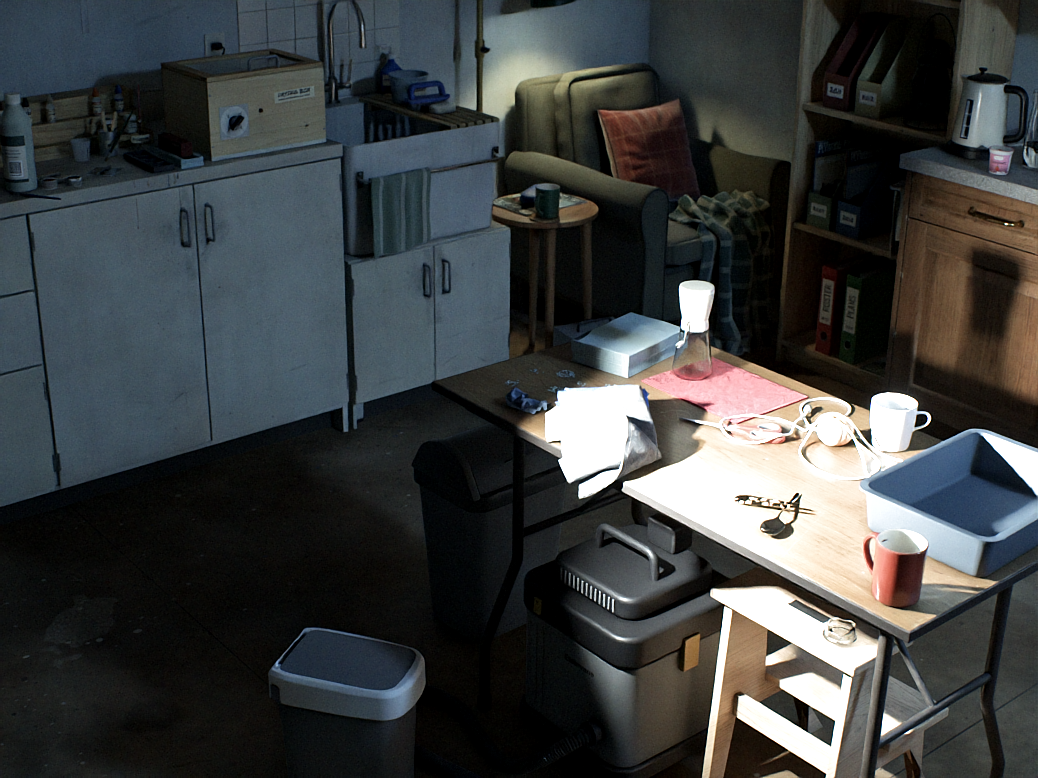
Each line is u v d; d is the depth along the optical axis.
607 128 5.254
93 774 3.040
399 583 3.779
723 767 3.031
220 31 4.573
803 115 4.876
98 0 4.290
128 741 3.147
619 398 2.795
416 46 5.058
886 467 2.719
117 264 3.923
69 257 3.828
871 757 2.496
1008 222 3.981
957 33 4.311
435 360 4.738
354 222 4.417
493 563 3.446
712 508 2.563
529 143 5.341
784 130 5.310
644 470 2.696
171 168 3.961
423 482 3.459
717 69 5.493
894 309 4.406
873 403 2.769
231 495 4.211
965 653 3.505
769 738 3.194
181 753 3.114
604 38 5.588
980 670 3.438
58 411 3.945
